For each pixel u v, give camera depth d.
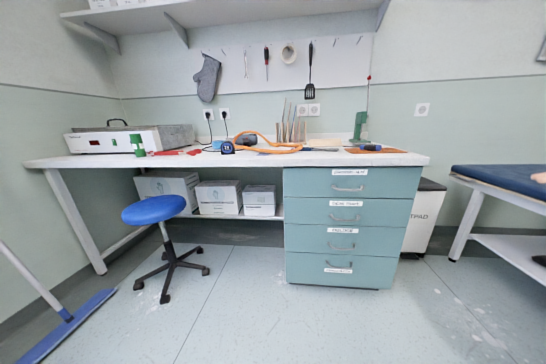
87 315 0.954
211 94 1.283
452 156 1.307
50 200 1.033
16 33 0.905
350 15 1.089
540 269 0.884
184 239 1.615
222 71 1.264
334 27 1.118
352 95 1.240
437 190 1.105
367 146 0.844
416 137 1.289
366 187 0.774
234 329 0.892
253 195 1.291
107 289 1.102
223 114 1.346
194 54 1.246
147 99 1.411
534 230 1.431
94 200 1.256
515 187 0.864
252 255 1.389
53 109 1.043
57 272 1.066
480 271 1.173
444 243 1.445
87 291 1.131
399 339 0.828
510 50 1.063
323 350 0.798
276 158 0.761
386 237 0.851
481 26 1.040
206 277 1.203
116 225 1.410
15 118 0.903
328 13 1.097
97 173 1.274
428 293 1.039
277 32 1.161
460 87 1.155
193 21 1.128
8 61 0.880
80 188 1.175
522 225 1.431
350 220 0.791
